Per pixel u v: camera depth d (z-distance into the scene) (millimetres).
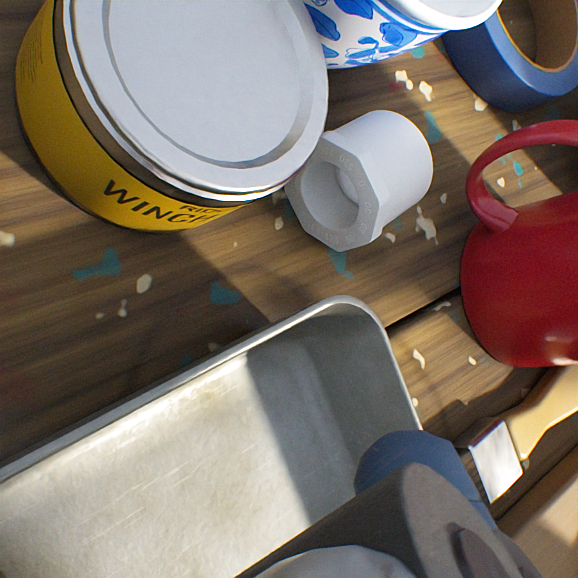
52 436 185
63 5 169
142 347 222
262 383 244
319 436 256
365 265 288
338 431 256
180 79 184
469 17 228
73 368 208
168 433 220
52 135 191
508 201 356
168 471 218
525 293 294
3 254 200
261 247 256
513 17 380
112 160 180
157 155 174
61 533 196
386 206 241
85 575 199
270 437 243
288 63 208
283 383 249
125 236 224
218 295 242
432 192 320
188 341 233
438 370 307
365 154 234
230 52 195
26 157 208
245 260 251
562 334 290
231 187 186
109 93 168
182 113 183
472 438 298
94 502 203
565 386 343
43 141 197
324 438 257
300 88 210
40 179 210
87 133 178
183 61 186
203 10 192
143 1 181
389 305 293
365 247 289
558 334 291
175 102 182
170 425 220
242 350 193
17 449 196
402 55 319
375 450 102
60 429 204
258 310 252
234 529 230
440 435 302
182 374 181
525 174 368
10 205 203
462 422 312
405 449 99
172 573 215
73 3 166
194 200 189
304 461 251
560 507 318
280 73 206
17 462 154
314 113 208
